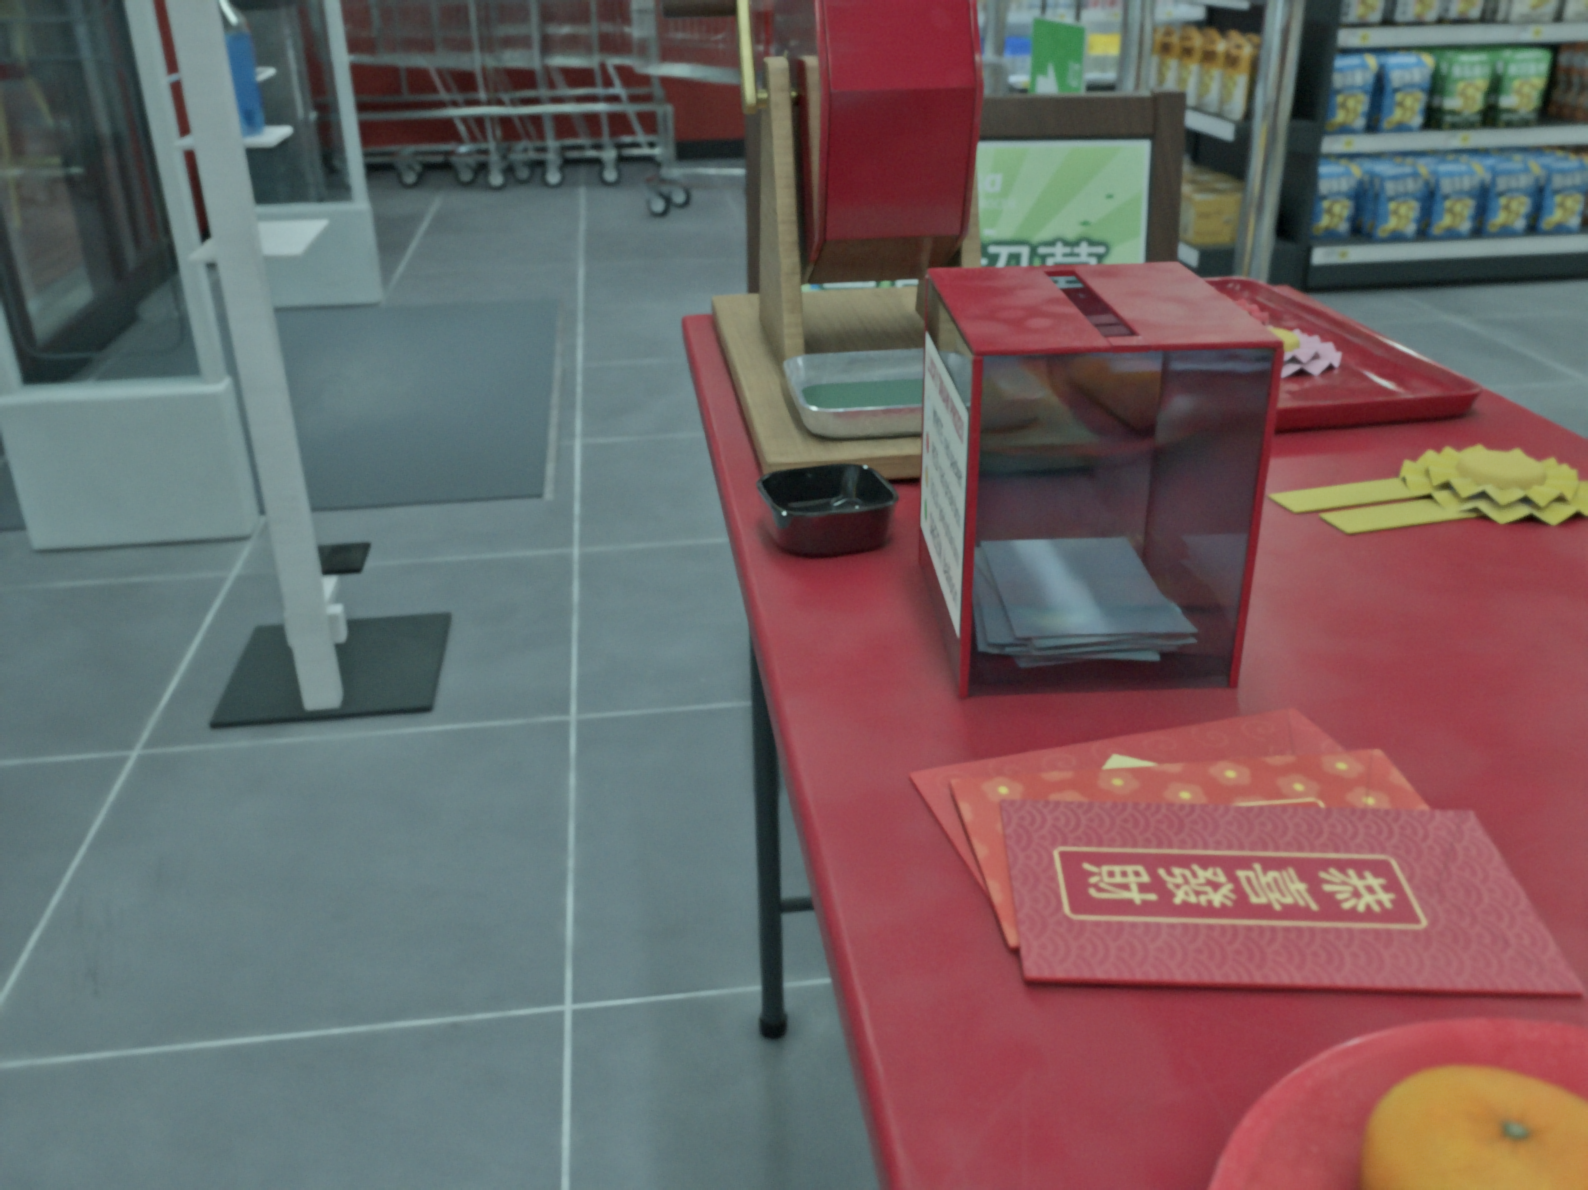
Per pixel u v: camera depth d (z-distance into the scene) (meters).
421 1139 1.335
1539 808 0.517
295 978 1.543
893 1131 0.385
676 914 1.632
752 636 0.687
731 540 0.783
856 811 0.523
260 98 1.779
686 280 4.554
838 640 0.648
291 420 1.886
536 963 1.559
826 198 0.873
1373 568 0.709
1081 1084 0.399
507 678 2.154
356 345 3.890
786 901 1.385
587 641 2.261
